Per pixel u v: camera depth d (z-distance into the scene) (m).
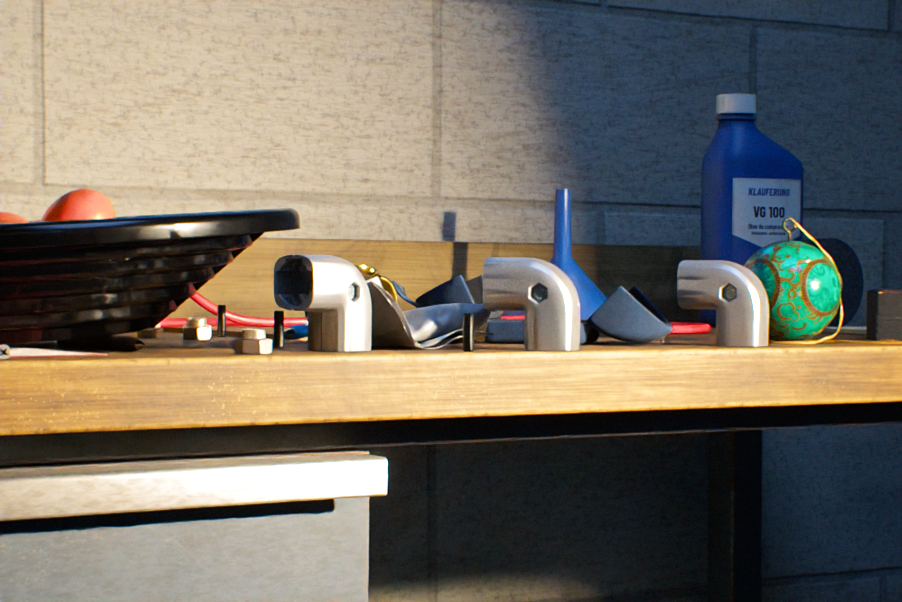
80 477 1.146
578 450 2.055
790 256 1.480
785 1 2.192
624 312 1.394
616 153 2.072
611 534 2.080
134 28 1.777
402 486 1.940
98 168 1.762
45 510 1.135
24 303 1.191
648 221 2.098
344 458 1.246
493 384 1.263
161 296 1.244
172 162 1.800
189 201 1.810
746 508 2.062
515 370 1.272
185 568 1.216
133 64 1.778
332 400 1.199
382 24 1.916
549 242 2.029
